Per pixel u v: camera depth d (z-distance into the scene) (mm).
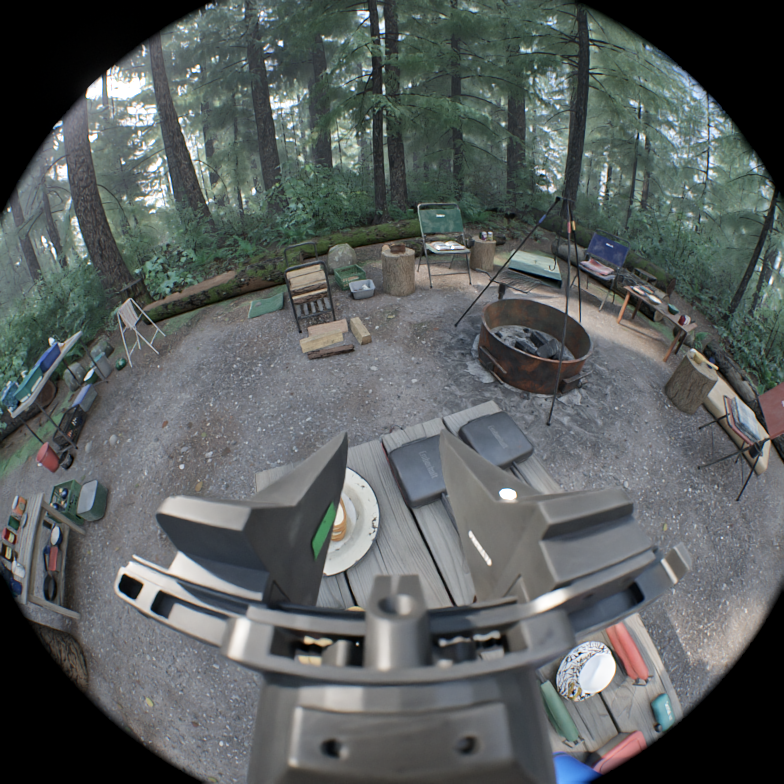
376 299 2824
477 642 50
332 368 2037
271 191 6129
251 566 50
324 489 91
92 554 846
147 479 1332
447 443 108
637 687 164
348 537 491
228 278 3087
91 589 675
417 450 584
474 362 2007
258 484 577
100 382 2104
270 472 600
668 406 1577
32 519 495
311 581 76
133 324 2175
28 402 865
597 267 2564
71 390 2132
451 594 408
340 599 404
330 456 98
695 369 1310
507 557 61
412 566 449
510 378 1787
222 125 5853
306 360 2122
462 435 620
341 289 3072
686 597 613
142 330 3059
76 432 1562
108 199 4301
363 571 444
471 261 3382
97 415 1781
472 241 2826
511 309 2204
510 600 51
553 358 1930
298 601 64
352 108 4184
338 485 106
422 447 589
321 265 3835
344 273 3236
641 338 2282
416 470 549
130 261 4529
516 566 55
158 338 2749
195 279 4138
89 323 3578
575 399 1695
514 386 1802
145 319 3009
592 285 3266
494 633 341
